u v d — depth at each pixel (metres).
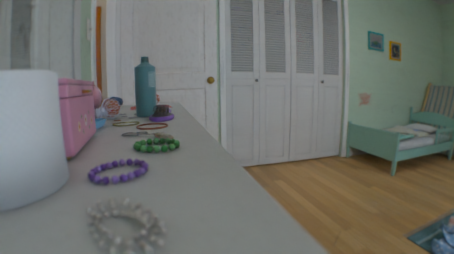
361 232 1.330
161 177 0.218
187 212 0.156
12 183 0.138
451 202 1.490
